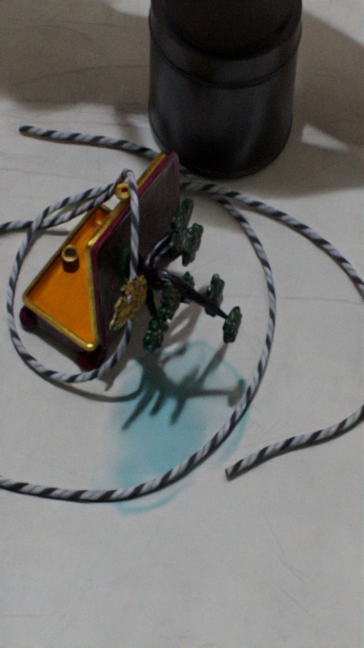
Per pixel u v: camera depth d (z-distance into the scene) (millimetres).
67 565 455
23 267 538
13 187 566
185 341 517
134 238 468
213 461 484
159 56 550
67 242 528
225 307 529
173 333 520
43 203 561
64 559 457
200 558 459
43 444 486
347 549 463
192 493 475
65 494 469
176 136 566
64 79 610
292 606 449
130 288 455
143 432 490
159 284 463
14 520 465
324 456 487
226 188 560
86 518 467
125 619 444
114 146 584
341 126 597
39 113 595
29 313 513
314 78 616
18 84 606
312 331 523
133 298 459
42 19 636
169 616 445
